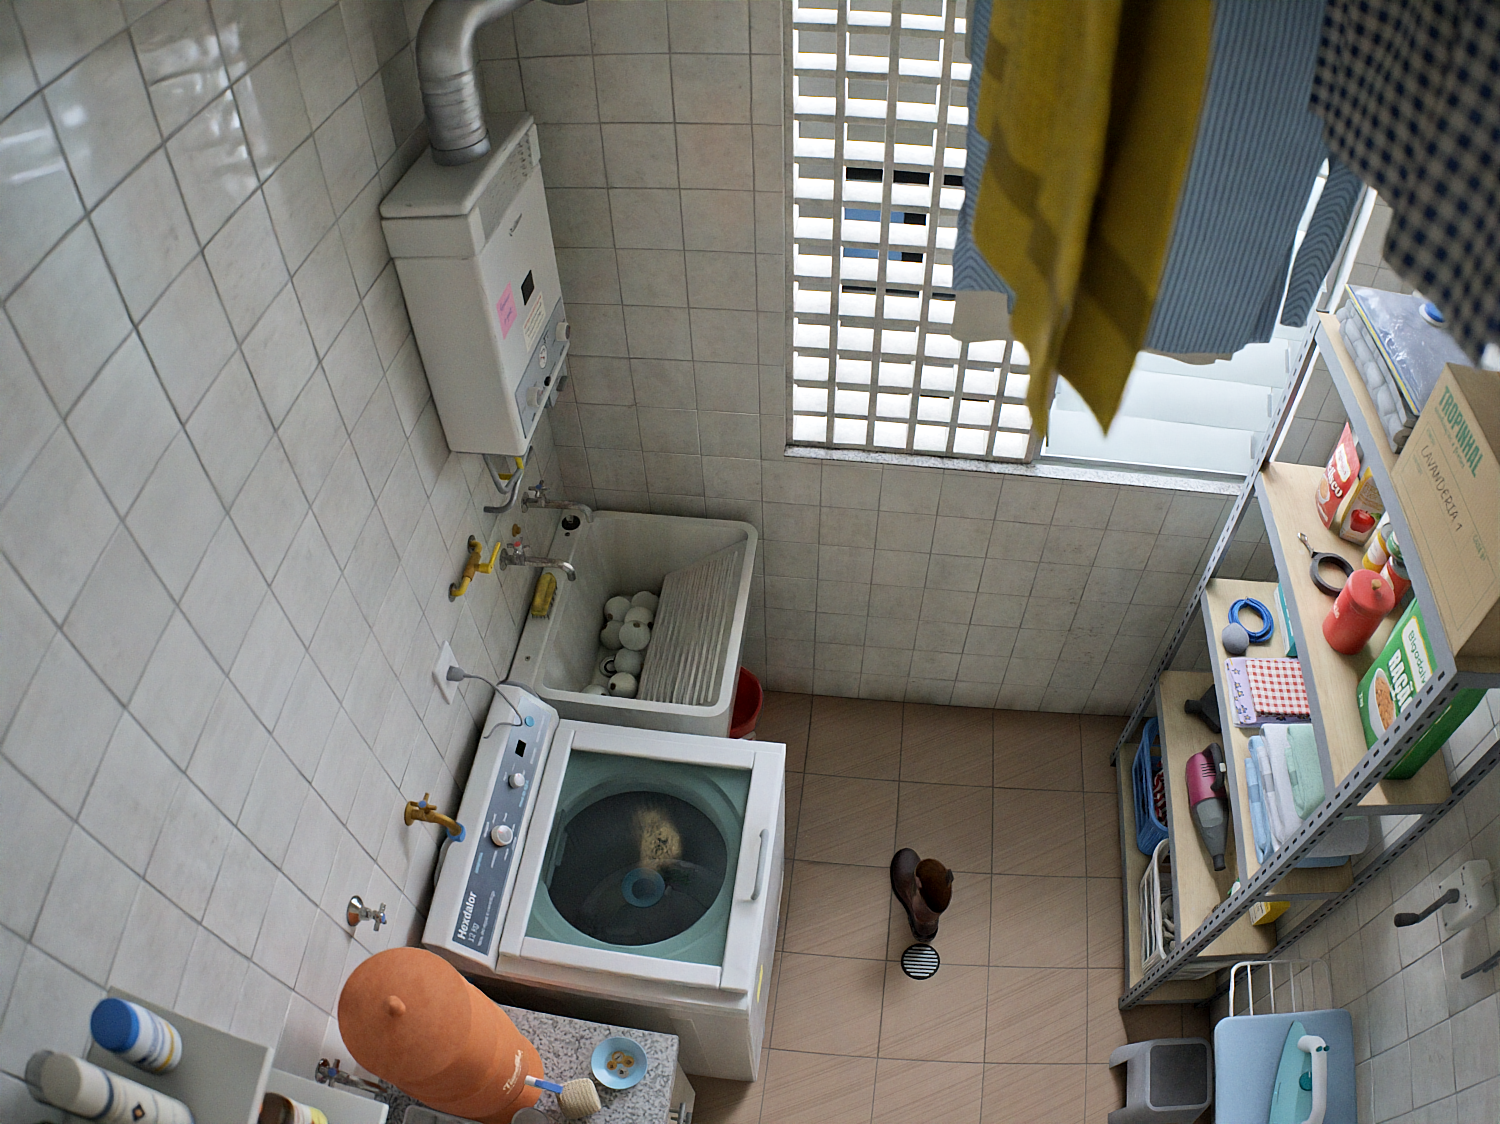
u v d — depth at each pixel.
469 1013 1.286
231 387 1.130
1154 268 0.488
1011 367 2.213
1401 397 1.427
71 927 0.819
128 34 0.801
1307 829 1.576
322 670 1.426
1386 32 0.623
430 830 1.870
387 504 1.623
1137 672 2.978
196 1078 0.811
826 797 3.024
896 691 3.206
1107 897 2.743
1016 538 2.591
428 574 1.819
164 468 1.007
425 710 1.835
